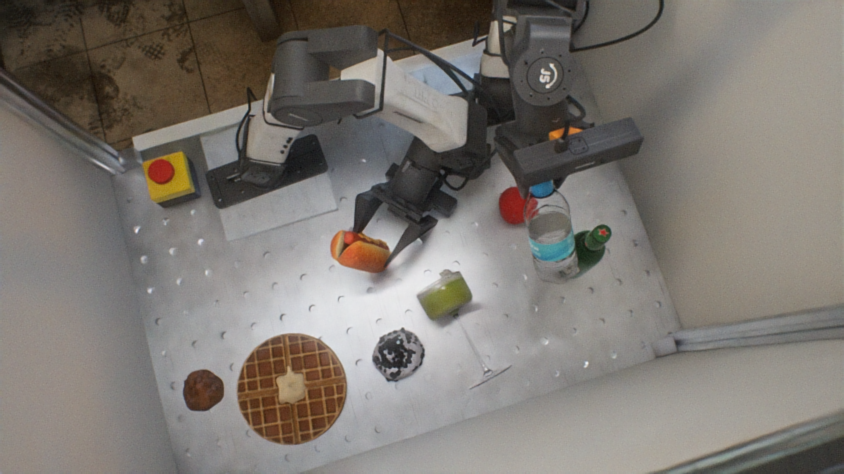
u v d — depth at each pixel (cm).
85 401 80.3
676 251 98.7
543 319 105.3
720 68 73.3
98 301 91.9
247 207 107.6
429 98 77.9
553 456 48.9
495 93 96.7
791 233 69.5
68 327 81.6
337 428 102.1
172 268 107.0
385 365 100.6
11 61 199.8
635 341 104.6
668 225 98.8
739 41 68.4
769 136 68.3
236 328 105.1
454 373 103.7
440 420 102.3
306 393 101.5
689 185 88.6
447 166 90.1
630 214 108.6
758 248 76.6
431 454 72.7
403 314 105.5
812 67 59.0
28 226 79.3
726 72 72.4
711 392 55.0
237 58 199.8
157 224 108.4
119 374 91.5
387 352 101.5
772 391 47.0
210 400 101.7
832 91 57.5
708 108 78.2
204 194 109.4
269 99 76.4
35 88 198.1
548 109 65.5
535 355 104.2
